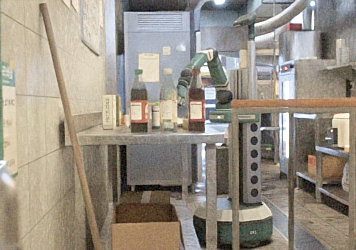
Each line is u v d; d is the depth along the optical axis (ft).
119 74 18.568
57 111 6.422
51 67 6.085
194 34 17.539
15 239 1.284
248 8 26.401
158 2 26.908
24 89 4.788
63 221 6.721
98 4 11.276
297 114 18.055
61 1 6.832
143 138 6.588
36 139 5.246
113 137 6.564
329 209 15.043
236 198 7.463
